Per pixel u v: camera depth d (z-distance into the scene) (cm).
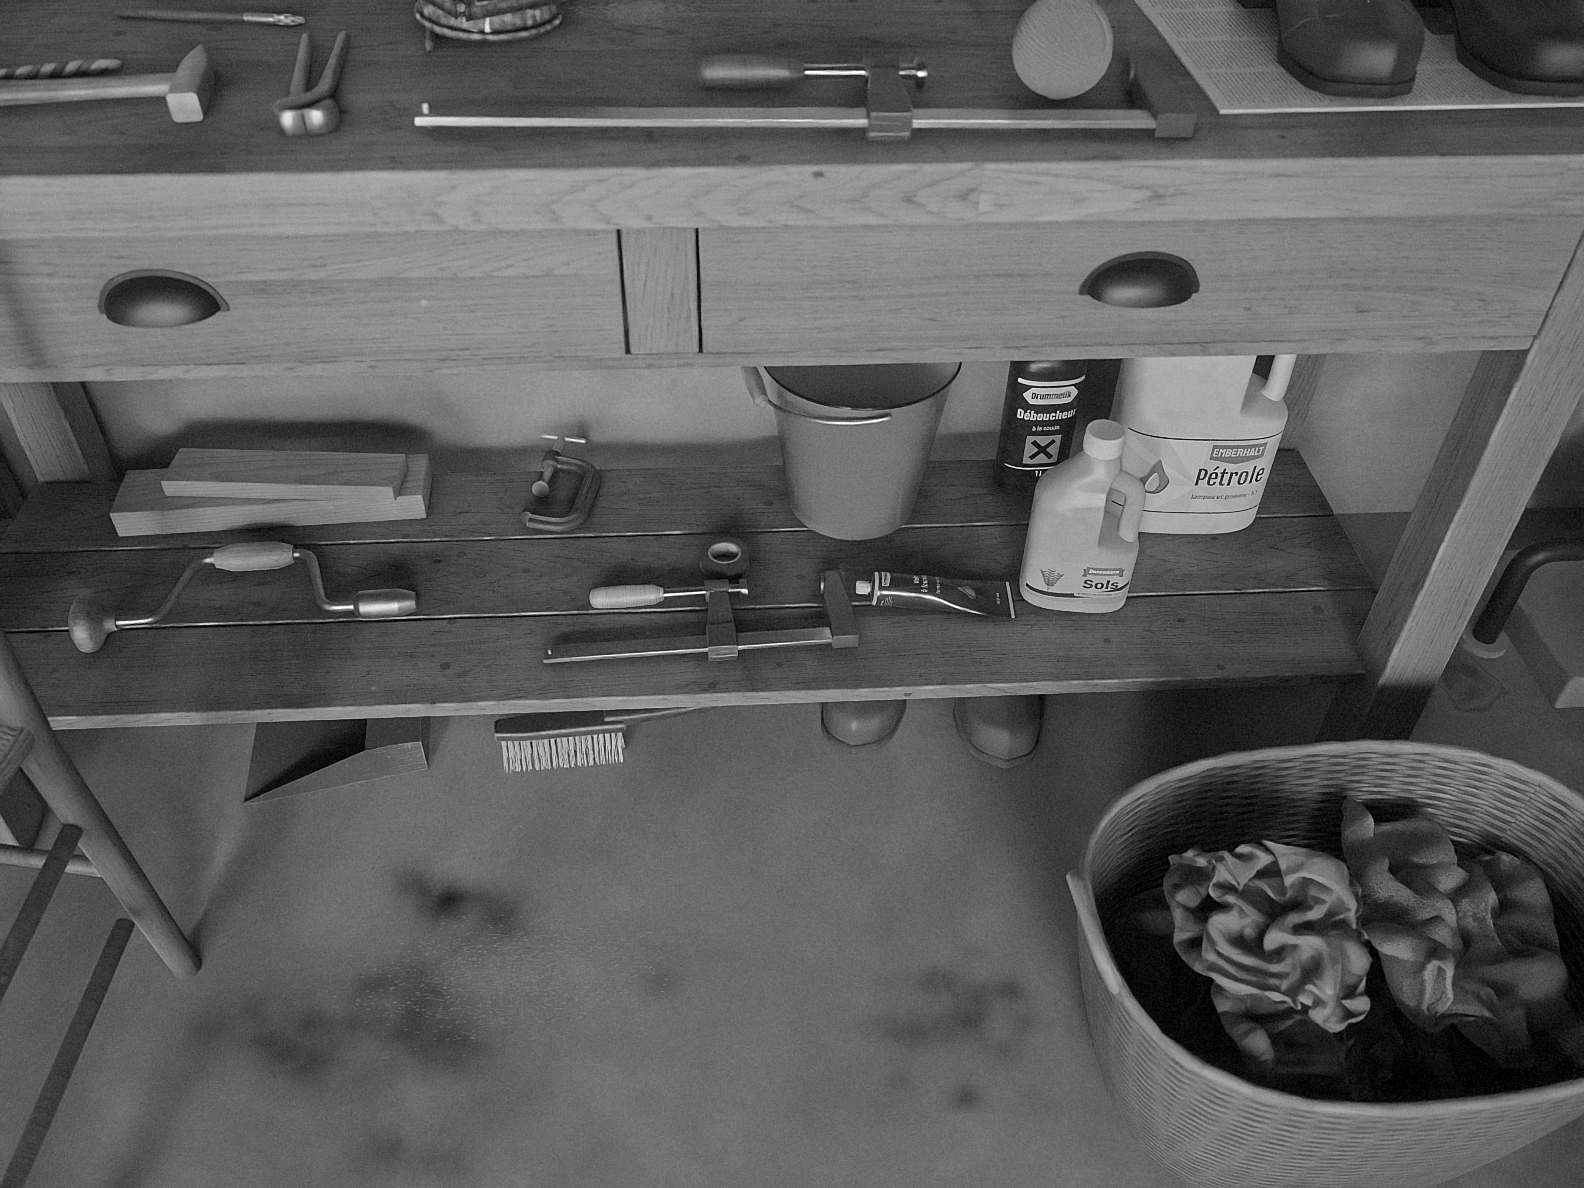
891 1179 130.3
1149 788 132.1
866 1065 138.9
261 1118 133.8
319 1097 135.5
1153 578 164.0
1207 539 169.6
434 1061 138.6
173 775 165.9
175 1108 134.5
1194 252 111.1
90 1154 130.9
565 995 144.4
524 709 148.3
